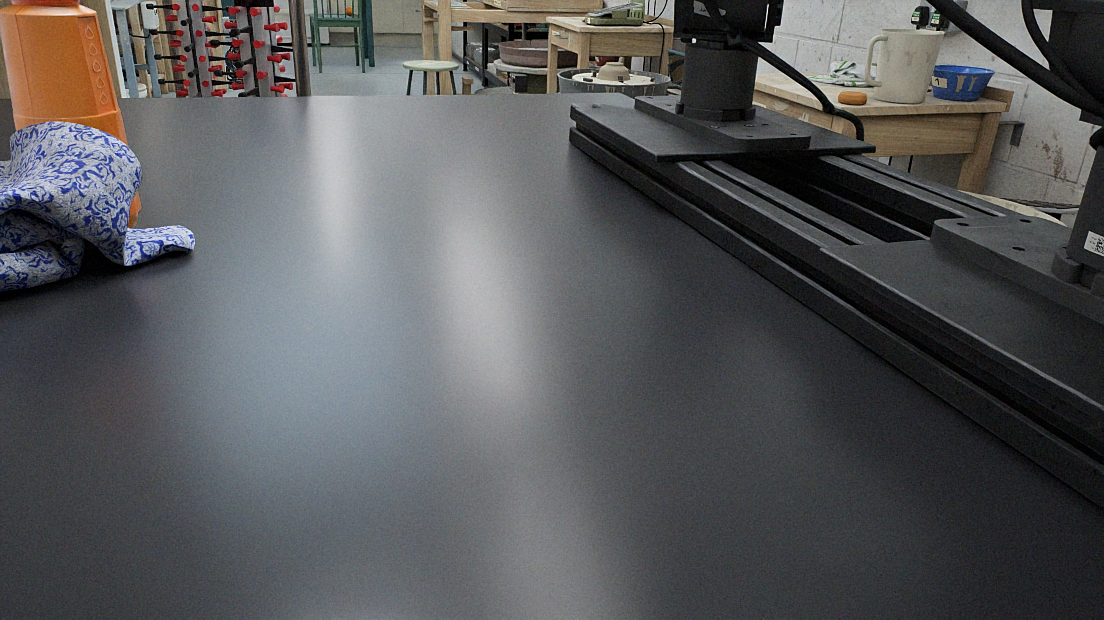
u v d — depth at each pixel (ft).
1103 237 1.173
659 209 2.154
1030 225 1.487
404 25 30.042
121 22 14.159
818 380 1.312
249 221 1.948
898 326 1.373
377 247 1.814
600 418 1.183
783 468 1.084
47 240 1.578
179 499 0.983
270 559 0.894
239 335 1.391
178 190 2.162
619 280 1.681
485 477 1.042
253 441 1.100
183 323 1.426
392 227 1.944
